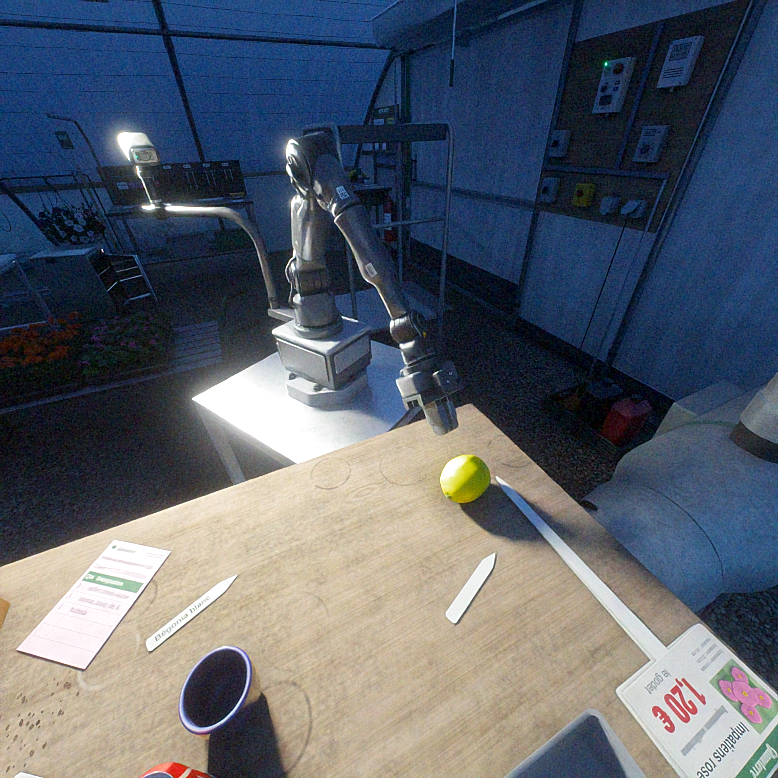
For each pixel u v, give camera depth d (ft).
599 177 6.210
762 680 1.280
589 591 1.541
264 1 8.438
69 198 13.094
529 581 1.582
